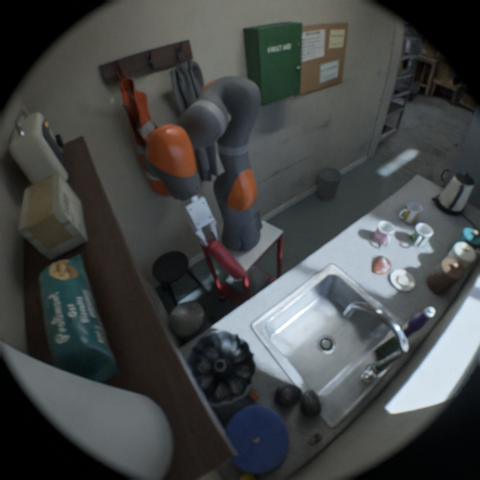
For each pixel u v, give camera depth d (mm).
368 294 1015
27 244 434
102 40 947
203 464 198
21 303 338
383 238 1146
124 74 1044
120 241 409
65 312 252
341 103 2196
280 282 1109
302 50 1583
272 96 1531
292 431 723
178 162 623
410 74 2647
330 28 1585
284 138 2043
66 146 740
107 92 1106
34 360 119
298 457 667
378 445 399
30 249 423
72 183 566
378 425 512
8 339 260
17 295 338
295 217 2614
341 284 1105
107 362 244
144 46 1071
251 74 1451
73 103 1042
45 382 106
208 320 1755
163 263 1823
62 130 1082
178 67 1140
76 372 228
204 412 231
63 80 954
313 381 961
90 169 601
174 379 255
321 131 2276
